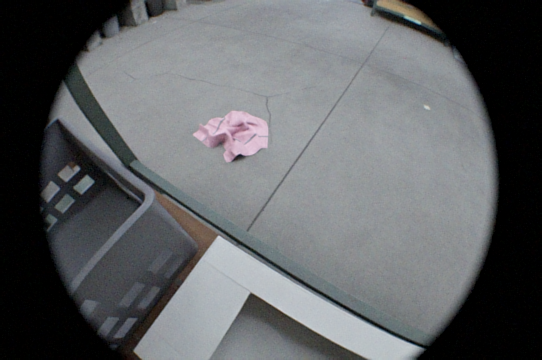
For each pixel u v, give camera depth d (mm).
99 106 373
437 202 686
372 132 879
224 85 1050
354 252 585
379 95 1053
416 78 1209
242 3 2055
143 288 260
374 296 516
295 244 595
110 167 229
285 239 602
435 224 637
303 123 895
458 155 828
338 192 700
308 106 966
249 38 1428
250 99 984
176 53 1279
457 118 993
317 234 614
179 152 781
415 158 803
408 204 679
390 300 509
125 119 890
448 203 685
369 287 530
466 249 584
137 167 498
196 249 359
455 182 741
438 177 752
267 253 392
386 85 1121
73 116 913
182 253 317
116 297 215
